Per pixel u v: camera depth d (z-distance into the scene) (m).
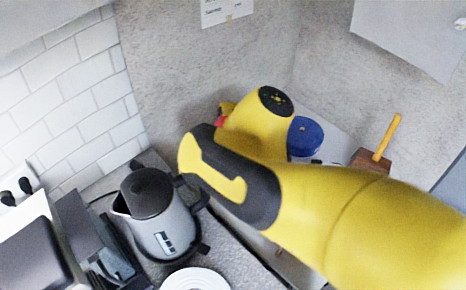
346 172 0.211
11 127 0.432
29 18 0.169
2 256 0.306
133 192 0.449
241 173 0.253
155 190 0.474
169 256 0.557
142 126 0.765
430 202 0.137
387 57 0.792
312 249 0.193
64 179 0.641
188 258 0.588
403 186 0.166
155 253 0.543
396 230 0.134
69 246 0.408
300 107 1.224
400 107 0.849
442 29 0.468
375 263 0.134
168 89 0.763
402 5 0.523
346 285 0.155
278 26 0.940
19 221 0.387
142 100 0.717
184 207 0.543
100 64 0.552
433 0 0.449
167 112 0.814
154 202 0.458
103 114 0.639
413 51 0.576
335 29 0.906
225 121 0.505
